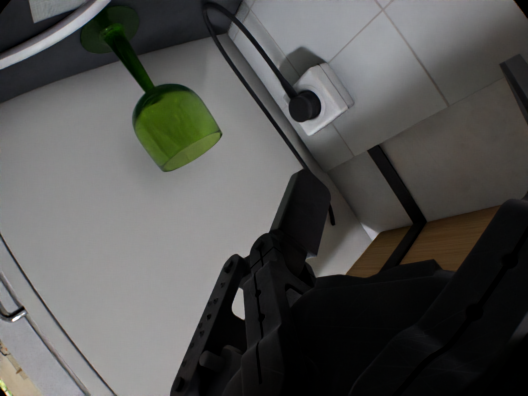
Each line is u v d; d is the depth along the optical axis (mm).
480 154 302
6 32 205
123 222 319
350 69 348
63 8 230
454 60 260
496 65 234
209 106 415
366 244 487
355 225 487
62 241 284
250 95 457
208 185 380
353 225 485
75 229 293
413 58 288
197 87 414
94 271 291
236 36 453
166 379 293
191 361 90
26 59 253
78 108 327
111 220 313
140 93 370
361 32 312
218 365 87
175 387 84
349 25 317
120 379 273
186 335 317
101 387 264
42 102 308
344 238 467
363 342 51
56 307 265
